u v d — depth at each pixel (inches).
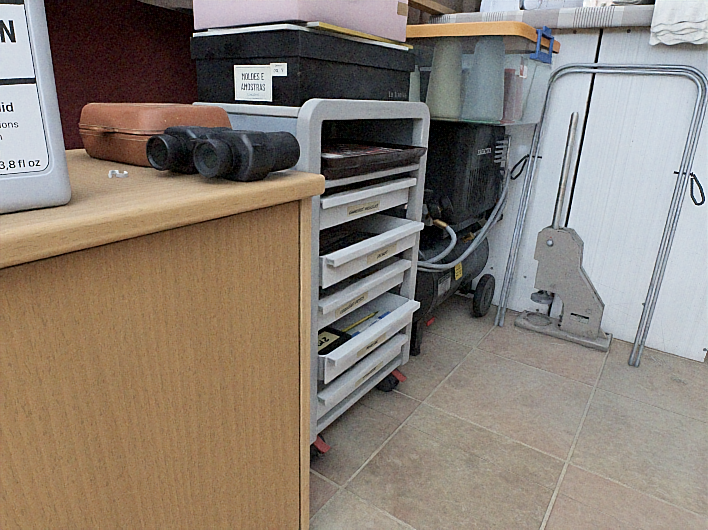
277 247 18.79
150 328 14.69
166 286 14.85
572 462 34.08
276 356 20.30
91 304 12.91
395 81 32.07
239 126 27.17
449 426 37.56
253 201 16.34
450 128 43.59
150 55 32.95
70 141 29.87
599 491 31.45
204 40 27.12
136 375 14.64
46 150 11.94
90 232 11.86
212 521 19.20
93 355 13.29
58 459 13.05
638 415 39.54
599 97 47.82
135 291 13.97
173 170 18.40
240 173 16.78
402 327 37.92
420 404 40.26
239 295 17.63
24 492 12.42
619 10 42.63
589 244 52.06
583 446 35.72
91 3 28.93
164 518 16.93
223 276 16.76
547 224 54.18
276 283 19.23
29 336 11.71
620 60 45.89
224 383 18.01
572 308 51.41
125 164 20.15
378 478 32.08
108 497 14.72
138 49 32.14
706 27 38.49
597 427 37.92
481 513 29.53
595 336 50.71
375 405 39.83
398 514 29.28
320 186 19.23
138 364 14.61
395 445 35.26
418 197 36.28
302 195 18.44
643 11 41.58
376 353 36.58
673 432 37.48
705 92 42.04
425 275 43.67
